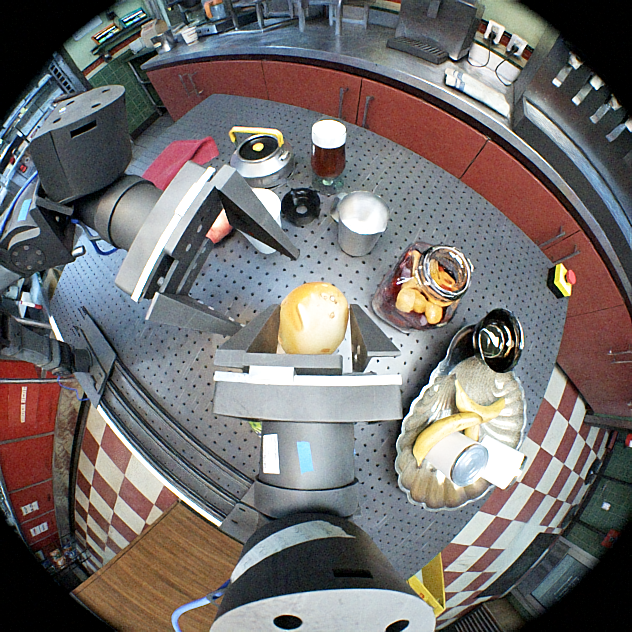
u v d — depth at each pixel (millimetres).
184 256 138
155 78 641
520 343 297
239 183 134
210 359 432
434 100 415
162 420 393
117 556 330
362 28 445
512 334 316
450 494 343
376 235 368
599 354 584
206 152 518
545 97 232
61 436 809
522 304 439
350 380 113
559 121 261
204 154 517
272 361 114
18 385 445
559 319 431
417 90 413
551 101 226
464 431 377
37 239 75
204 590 442
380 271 454
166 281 138
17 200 54
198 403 424
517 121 303
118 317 450
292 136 520
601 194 243
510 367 291
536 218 495
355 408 106
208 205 130
